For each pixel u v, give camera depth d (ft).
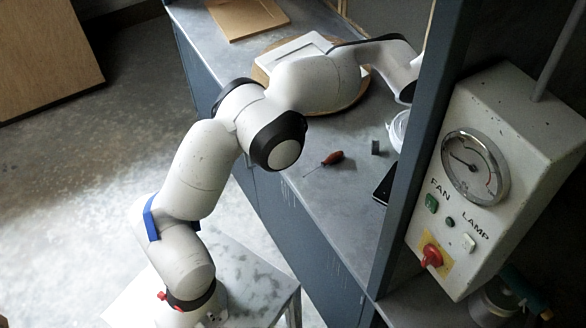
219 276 4.114
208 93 6.230
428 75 1.755
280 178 4.676
